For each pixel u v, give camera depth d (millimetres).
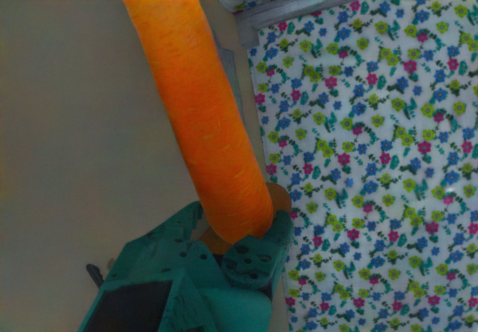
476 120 360
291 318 519
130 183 228
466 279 383
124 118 230
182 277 80
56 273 160
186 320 73
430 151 394
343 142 450
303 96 469
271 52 484
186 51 97
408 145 408
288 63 474
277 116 492
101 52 213
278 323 476
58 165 172
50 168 167
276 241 147
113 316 72
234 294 94
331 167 462
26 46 156
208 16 386
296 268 506
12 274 136
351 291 466
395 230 428
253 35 466
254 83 503
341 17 427
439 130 385
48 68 170
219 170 133
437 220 398
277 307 480
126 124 231
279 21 464
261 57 492
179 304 72
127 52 239
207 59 103
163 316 67
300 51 462
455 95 369
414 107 398
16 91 149
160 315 68
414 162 406
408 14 383
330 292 483
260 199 158
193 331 80
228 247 268
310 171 478
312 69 458
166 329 63
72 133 184
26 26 155
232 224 158
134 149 237
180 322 70
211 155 127
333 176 463
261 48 491
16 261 139
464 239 382
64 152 177
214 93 111
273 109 494
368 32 412
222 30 422
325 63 448
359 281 459
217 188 140
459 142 374
